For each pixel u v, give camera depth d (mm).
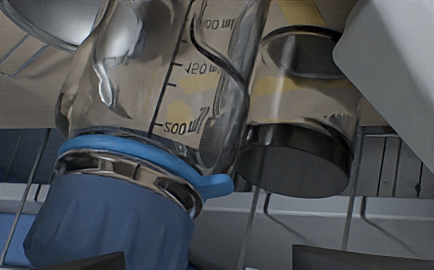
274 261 682
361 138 564
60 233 229
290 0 378
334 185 383
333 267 156
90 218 231
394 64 329
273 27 402
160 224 237
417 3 297
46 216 237
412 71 322
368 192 1498
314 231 594
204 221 632
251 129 372
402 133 352
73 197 236
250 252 675
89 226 229
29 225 713
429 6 294
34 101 551
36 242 233
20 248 704
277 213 580
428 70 314
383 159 1439
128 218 232
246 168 390
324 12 381
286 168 379
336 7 375
